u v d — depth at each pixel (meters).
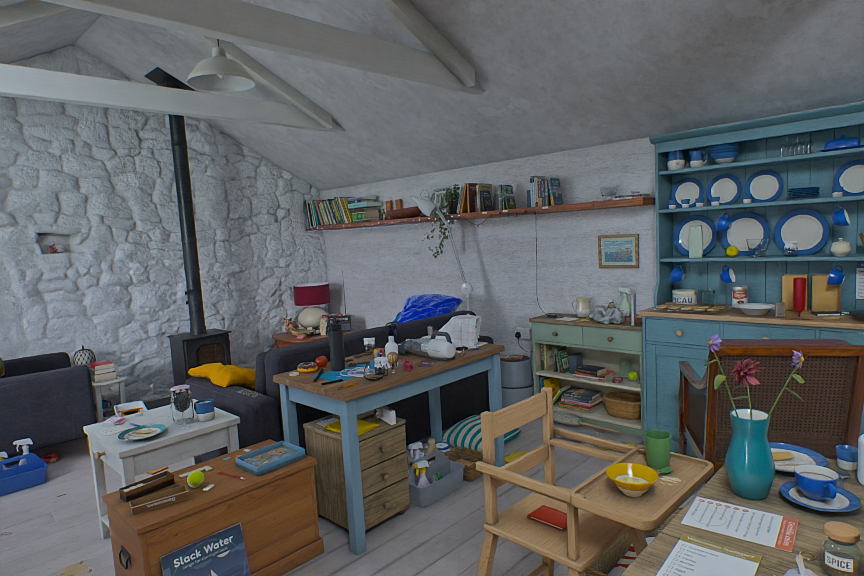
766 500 1.323
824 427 2.285
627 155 3.835
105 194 4.821
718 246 3.468
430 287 5.326
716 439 2.433
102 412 4.359
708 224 3.478
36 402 3.645
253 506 2.289
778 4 2.508
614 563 2.259
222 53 2.889
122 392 4.468
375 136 4.760
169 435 2.531
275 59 4.027
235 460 2.528
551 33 3.052
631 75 3.203
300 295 5.920
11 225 4.391
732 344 2.276
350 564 2.436
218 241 5.579
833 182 3.026
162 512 2.069
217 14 2.398
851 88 2.863
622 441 3.628
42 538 2.814
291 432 2.811
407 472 2.819
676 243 3.614
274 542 2.365
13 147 4.385
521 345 4.653
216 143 5.550
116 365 4.930
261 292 5.893
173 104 3.767
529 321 4.170
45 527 2.926
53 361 4.384
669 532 1.211
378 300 5.893
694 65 2.999
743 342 2.284
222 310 5.614
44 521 2.992
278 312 6.072
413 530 2.686
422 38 3.240
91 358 4.565
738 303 3.325
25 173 4.426
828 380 2.217
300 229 6.239
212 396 3.198
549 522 1.612
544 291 4.433
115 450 2.385
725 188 3.390
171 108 3.758
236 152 5.680
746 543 1.154
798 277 2.911
